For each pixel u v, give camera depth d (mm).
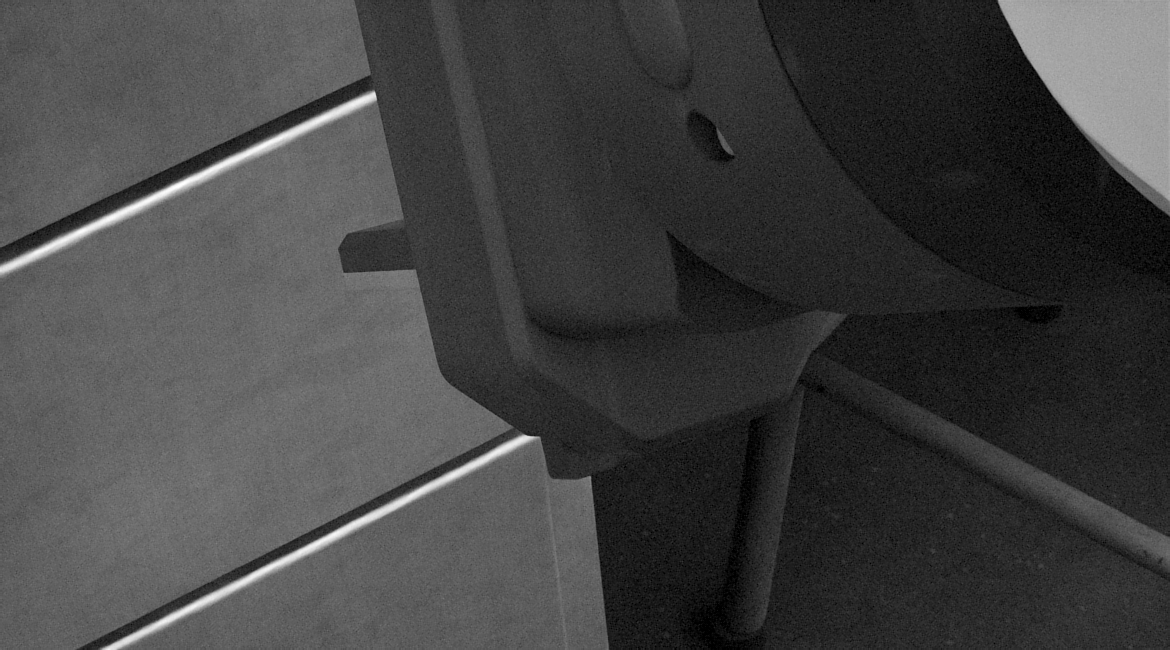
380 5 386
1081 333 1537
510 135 370
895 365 1531
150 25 570
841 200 292
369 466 693
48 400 620
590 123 319
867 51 271
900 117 273
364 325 661
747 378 395
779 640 1413
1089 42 221
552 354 379
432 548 727
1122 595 1415
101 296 609
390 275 437
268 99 601
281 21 589
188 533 672
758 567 1355
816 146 287
